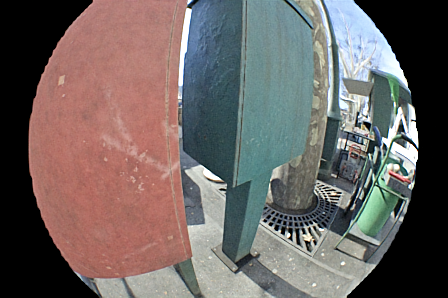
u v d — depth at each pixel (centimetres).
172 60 19.1
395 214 32.2
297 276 57.8
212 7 29.8
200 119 43.4
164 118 21.4
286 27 32.9
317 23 75.1
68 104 10.9
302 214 117.8
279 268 67.5
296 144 54.0
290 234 99.0
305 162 115.5
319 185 159.6
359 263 41.4
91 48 10.4
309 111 55.4
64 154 11.8
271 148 42.3
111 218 18.8
